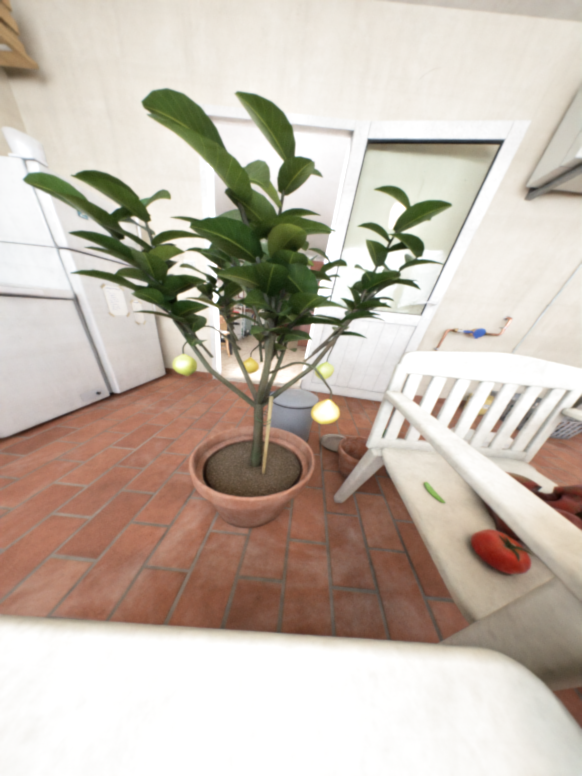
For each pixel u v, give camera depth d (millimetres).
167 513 736
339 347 1790
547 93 1081
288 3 989
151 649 105
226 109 1174
